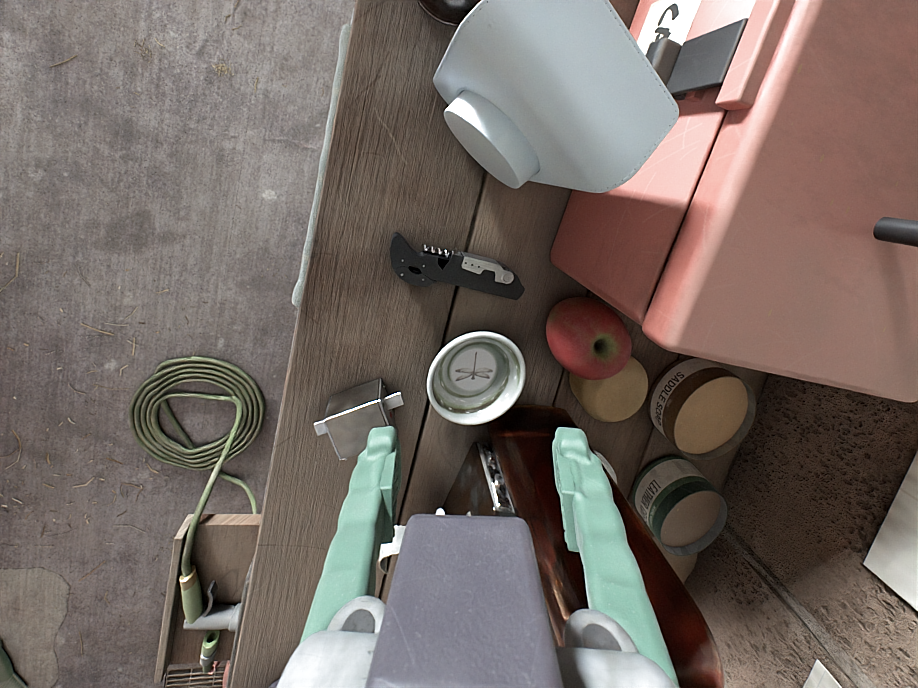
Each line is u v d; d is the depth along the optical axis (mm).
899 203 169
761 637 334
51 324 1025
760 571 341
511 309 298
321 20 1007
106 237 1010
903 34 151
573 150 148
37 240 980
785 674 312
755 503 361
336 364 278
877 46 150
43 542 1139
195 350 1114
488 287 273
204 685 1359
